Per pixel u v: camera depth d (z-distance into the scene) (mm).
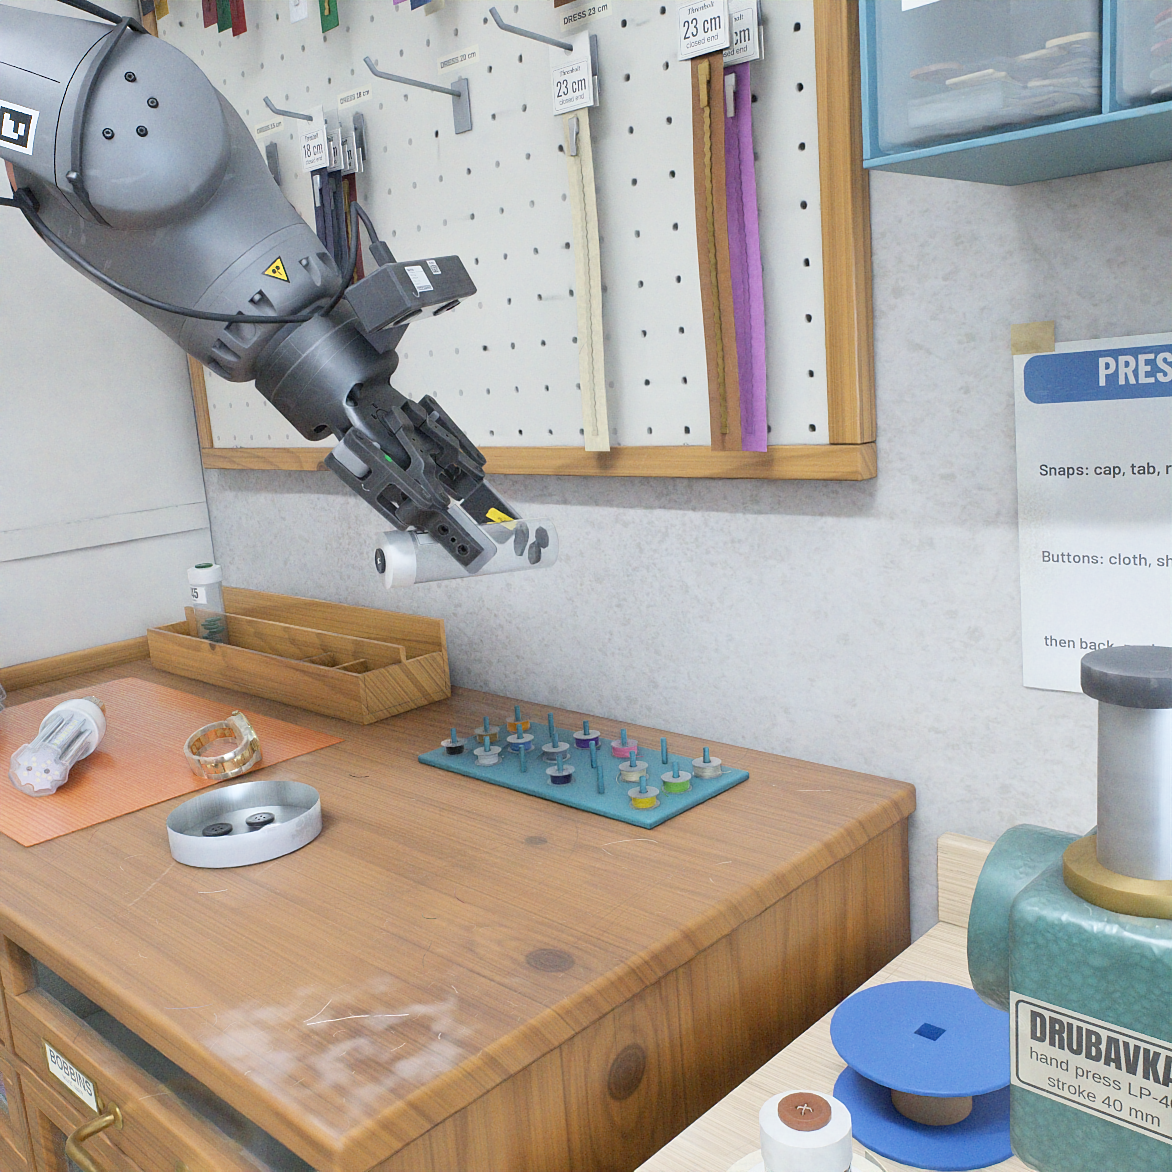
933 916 814
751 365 783
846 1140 423
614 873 691
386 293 610
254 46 1139
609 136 857
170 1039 561
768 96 760
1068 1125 291
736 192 766
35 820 847
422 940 627
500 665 1089
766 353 798
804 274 766
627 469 900
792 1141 420
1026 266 686
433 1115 501
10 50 579
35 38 584
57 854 784
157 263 636
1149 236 637
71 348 1284
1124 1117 280
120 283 651
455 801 826
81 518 1307
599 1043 588
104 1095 702
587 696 1015
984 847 757
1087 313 667
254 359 670
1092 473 679
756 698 886
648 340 867
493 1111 538
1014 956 294
